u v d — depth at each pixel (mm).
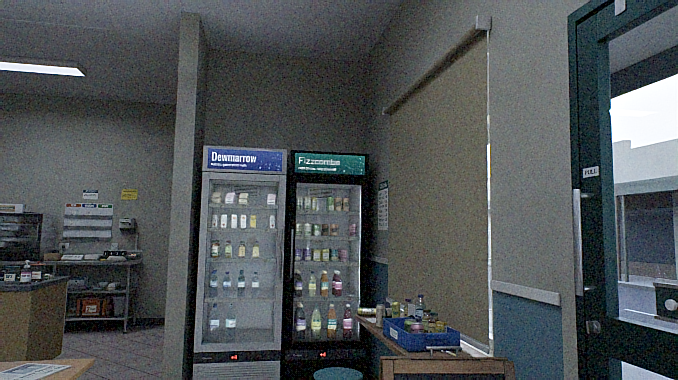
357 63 4911
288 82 4758
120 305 5951
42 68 5118
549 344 1712
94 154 6471
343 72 4874
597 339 1483
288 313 3869
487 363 1742
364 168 4101
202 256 3786
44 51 4836
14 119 6332
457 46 2455
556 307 1679
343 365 3920
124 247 6431
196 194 4091
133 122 6601
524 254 1886
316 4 3711
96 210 6399
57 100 6449
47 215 5971
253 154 3936
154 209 6546
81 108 6495
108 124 6539
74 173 6403
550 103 1755
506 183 2038
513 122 2001
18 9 3931
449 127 2625
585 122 1569
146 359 4709
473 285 2266
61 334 4072
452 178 2560
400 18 3679
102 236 6383
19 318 3467
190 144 3797
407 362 1721
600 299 1475
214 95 4610
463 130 2446
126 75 5512
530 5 1912
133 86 5926
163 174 6610
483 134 2229
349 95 4863
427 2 3094
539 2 1851
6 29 4331
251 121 4653
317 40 4397
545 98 1787
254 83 4693
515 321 1933
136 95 6317
